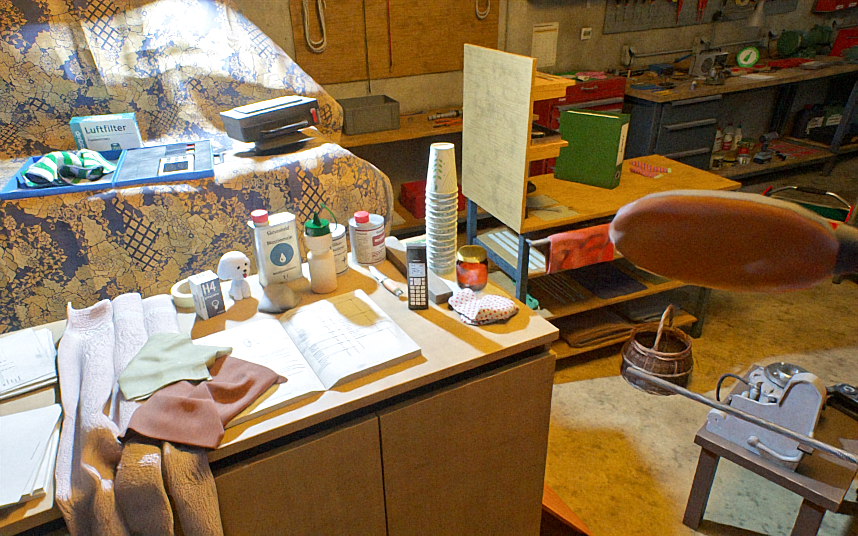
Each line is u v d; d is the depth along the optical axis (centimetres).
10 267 150.9
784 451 171.7
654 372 260.2
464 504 137.0
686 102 406.5
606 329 280.3
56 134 185.9
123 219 155.3
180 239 162.9
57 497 89.9
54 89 175.2
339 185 171.3
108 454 95.9
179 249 164.6
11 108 175.9
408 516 129.5
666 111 407.9
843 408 192.1
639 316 292.7
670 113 410.0
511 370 124.9
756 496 215.4
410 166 427.3
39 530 96.8
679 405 258.3
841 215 374.2
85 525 92.8
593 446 238.2
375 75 387.7
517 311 132.1
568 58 437.0
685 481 221.8
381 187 185.7
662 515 208.9
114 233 156.1
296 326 128.7
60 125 185.0
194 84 187.1
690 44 471.9
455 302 134.3
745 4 462.4
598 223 288.5
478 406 124.9
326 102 210.5
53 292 157.8
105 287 161.7
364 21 366.6
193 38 181.9
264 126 169.2
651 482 221.7
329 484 114.3
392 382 112.2
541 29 418.9
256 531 110.7
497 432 131.5
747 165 477.0
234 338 125.5
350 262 158.7
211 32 184.6
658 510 210.7
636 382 271.3
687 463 229.4
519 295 245.0
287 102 174.0
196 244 165.2
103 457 95.9
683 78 445.4
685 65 477.0
